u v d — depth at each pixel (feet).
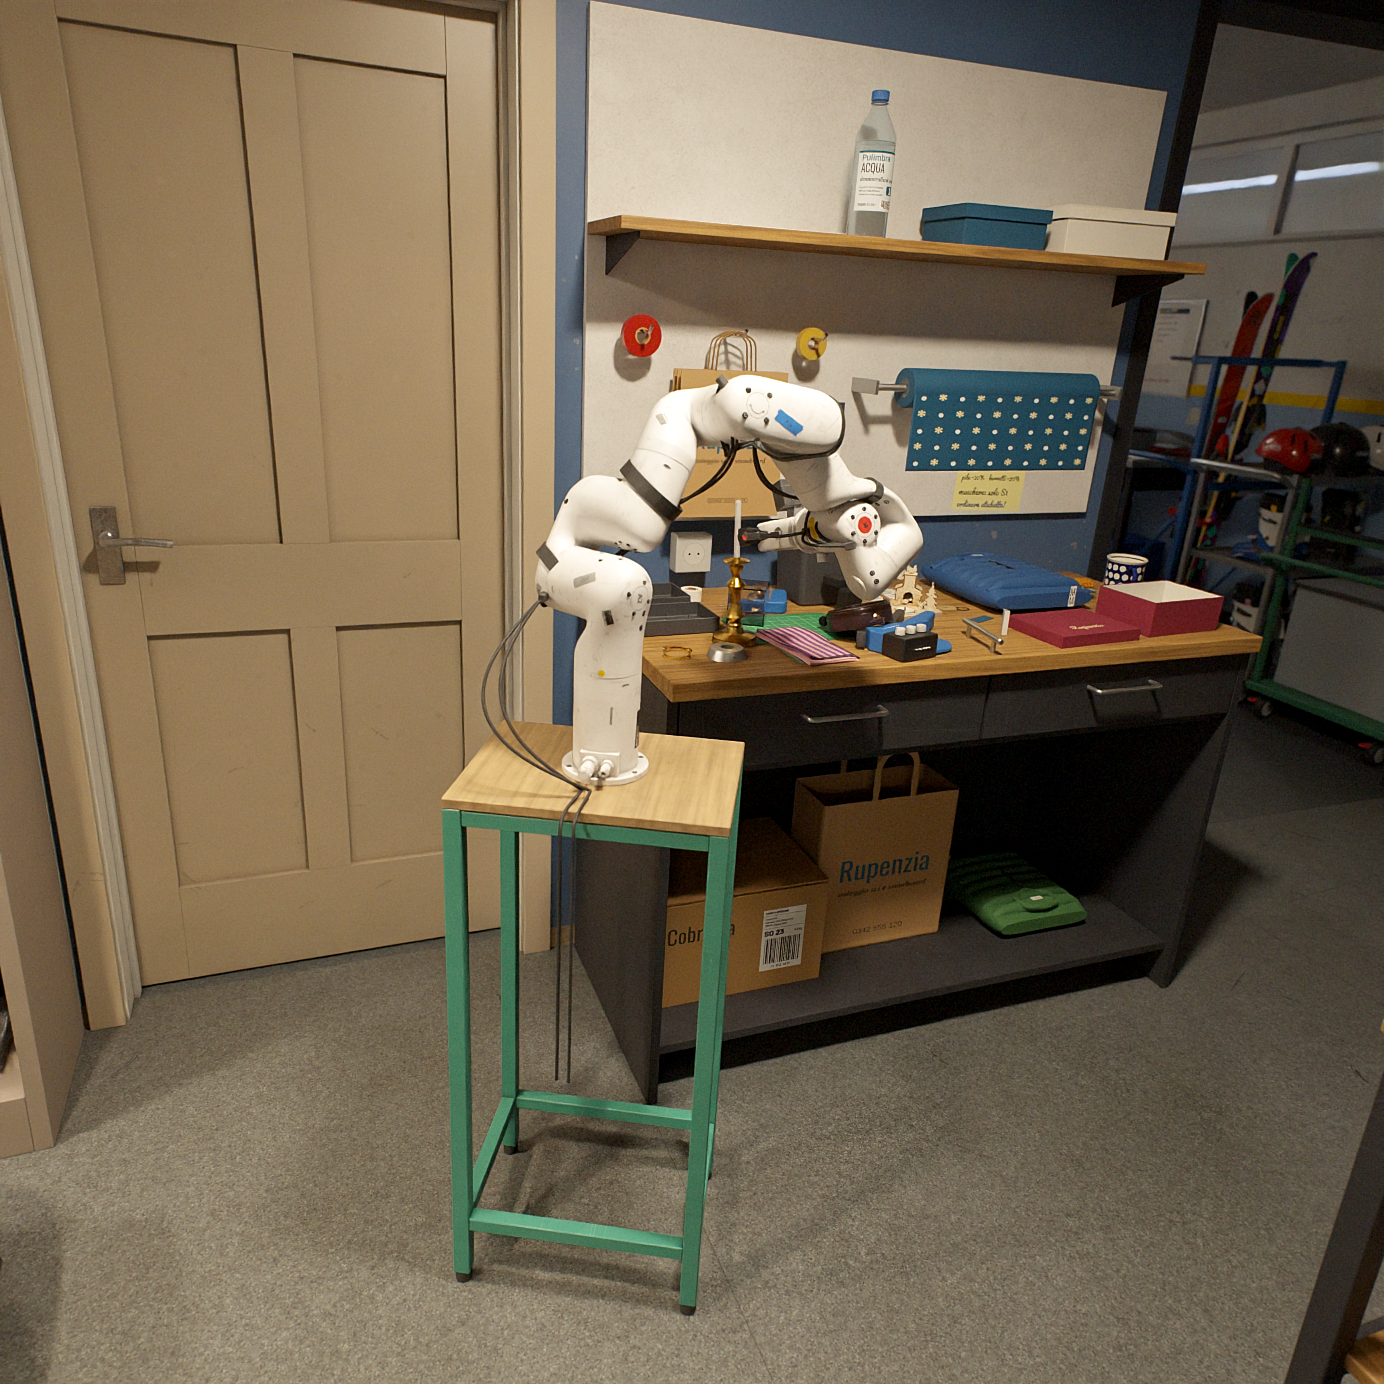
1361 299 15.625
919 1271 5.655
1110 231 7.140
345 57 6.125
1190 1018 7.888
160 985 7.621
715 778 4.840
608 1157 6.281
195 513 6.681
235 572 6.842
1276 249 16.848
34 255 5.915
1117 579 7.901
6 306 5.621
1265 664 15.172
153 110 5.926
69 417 6.228
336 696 7.357
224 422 6.567
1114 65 7.502
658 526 4.536
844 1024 7.579
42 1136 6.130
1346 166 16.128
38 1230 5.647
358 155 6.347
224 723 7.187
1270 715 14.276
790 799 8.587
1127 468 17.517
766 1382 5.032
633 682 4.647
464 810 4.525
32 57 5.637
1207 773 7.644
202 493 6.657
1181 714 7.263
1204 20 7.610
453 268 6.700
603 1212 5.902
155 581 6.691
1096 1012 7.887
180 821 7.306
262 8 5.914
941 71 6.995
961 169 7.276
